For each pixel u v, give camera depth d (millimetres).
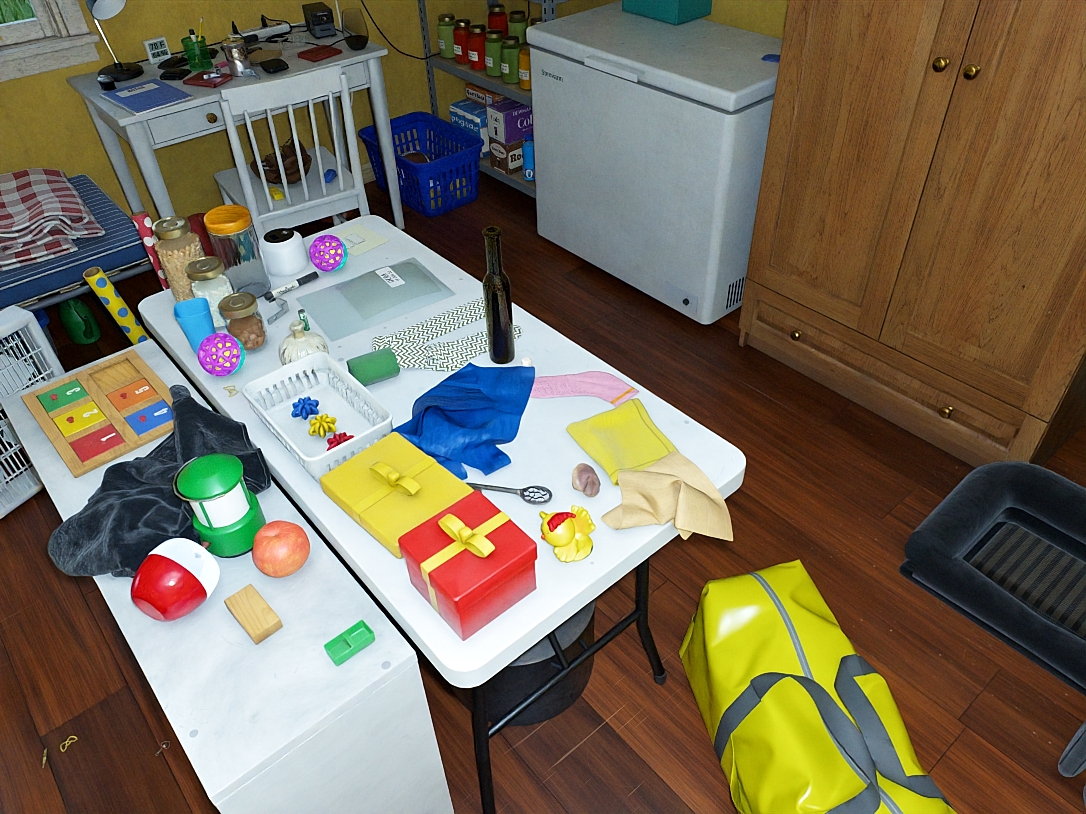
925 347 2220
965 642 1899
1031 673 1834
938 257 2082
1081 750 1565
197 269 1604
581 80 2751
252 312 1559
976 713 1767
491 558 1073
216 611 1191
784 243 2432
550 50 2802
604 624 1965
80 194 2885
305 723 1054
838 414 2516
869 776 1312
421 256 1877
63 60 2848
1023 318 1977
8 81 2787
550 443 1383
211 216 1654
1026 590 1910
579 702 1813
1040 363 1996
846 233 2251
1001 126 1821
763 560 2096
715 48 2600
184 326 1549
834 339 2458
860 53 1994
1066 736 1723
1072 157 1741
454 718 1793
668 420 1418
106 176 3130
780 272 2494
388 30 3594
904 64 1924
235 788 1009
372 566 1194
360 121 3717
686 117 2469
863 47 1981
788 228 2396
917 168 2011
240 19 3172
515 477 1324
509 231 3474
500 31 3401
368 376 1485
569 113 2873
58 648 1966
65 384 1602
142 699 1855
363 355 1503
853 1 1951
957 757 1695
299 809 1127
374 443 1301
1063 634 1802
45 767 1743
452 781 1688
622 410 1417
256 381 1424
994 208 1913
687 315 2870
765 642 1555
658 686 1836
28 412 1554
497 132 3582
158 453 1448
